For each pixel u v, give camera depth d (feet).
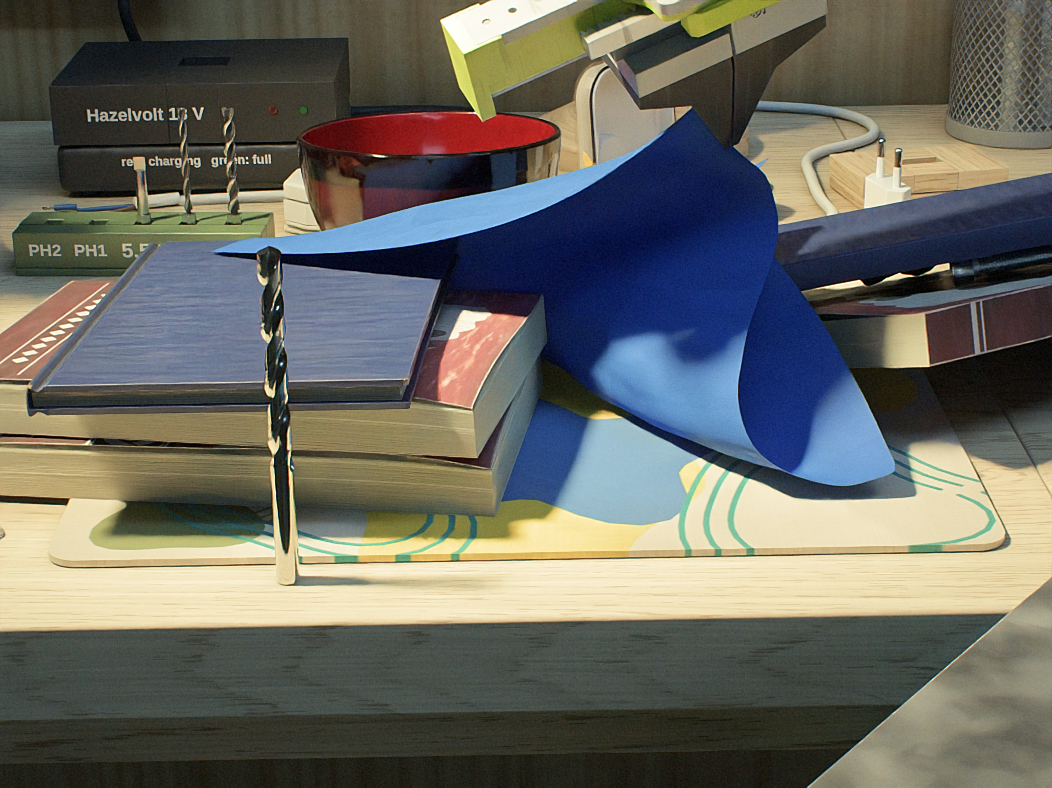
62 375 2.463
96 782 4.945
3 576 2.427
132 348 2.550
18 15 4.323
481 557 2.441
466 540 2.471
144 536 2.496
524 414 2.760
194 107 3.779
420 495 2.532
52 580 2.416
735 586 2.373
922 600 2.334
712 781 4.955
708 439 2.617
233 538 2.486
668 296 2.750
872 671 2.339
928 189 3.696
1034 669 2.005
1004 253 2.834
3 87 4.374
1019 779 1.828
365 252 2.920
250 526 2.516
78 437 2.592
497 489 2.550
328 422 2.510
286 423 2.335
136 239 3.401
